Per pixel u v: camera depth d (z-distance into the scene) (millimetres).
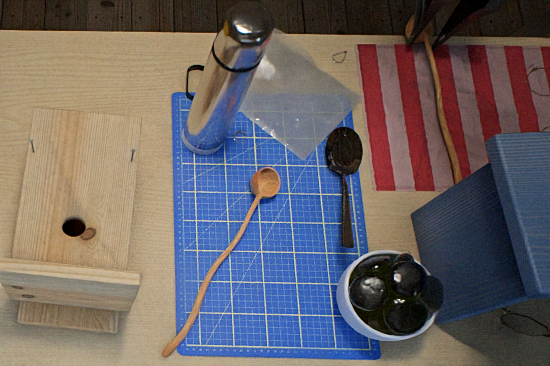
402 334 705
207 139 769
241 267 767
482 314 749
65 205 649
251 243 777
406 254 686
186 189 800
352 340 738
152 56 864
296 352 735
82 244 636
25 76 857
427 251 752
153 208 796
